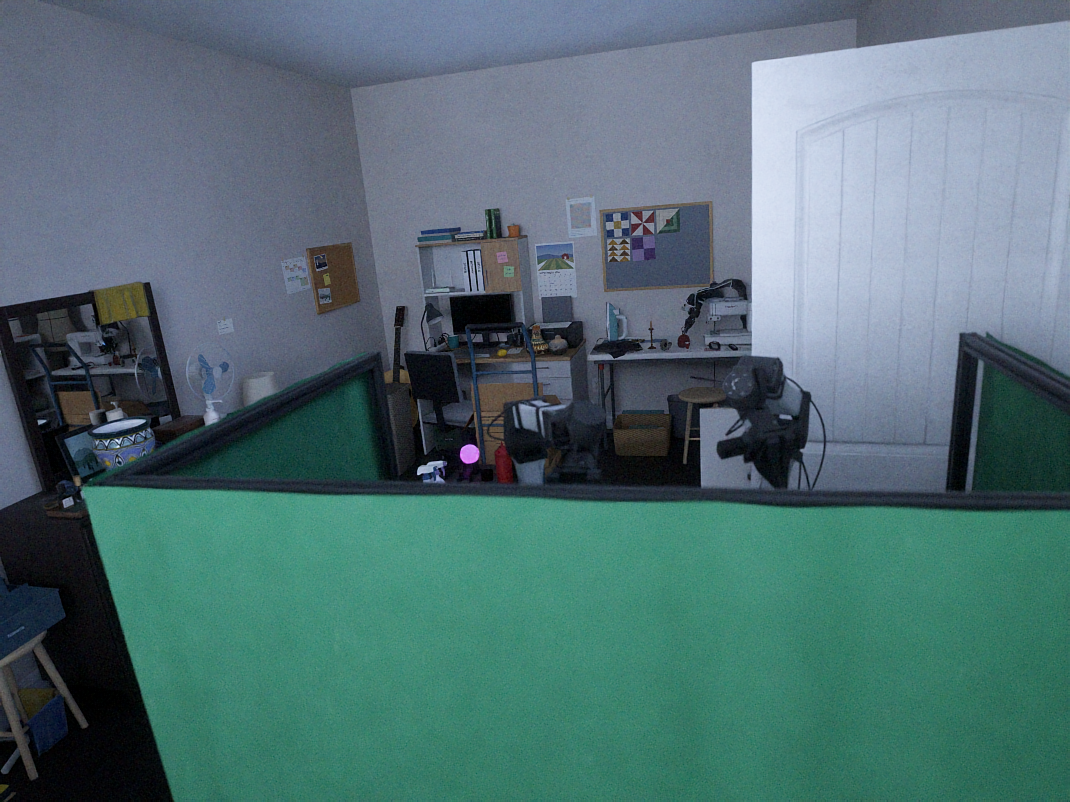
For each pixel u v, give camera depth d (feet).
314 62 13.806
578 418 3.744
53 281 9.113
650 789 2.684
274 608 2.893
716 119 15.056
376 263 18.005
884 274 5.603
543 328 16.089
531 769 2.845
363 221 17.428
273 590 2.864
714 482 10.505
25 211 8.730
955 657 2.219
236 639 3.006
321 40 12.210
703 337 16.075
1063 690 2.194
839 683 2.362
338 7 10.431
